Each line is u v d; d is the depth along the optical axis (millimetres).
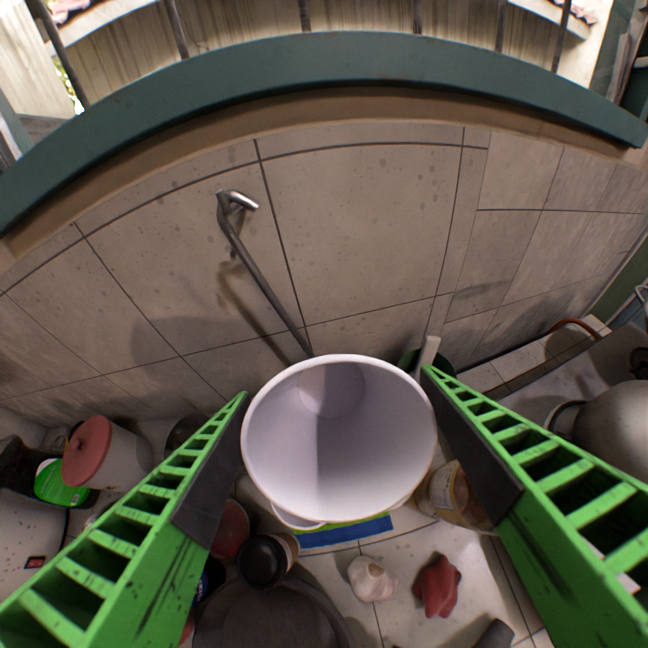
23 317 155
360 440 138
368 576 165
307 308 259
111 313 196
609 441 109
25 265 121
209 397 364
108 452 238
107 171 109
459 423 59
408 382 79
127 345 237
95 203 121
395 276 248
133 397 328
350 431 154
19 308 145
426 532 215
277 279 222
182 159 124
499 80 91
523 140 137
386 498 84
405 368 345
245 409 95
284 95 109
